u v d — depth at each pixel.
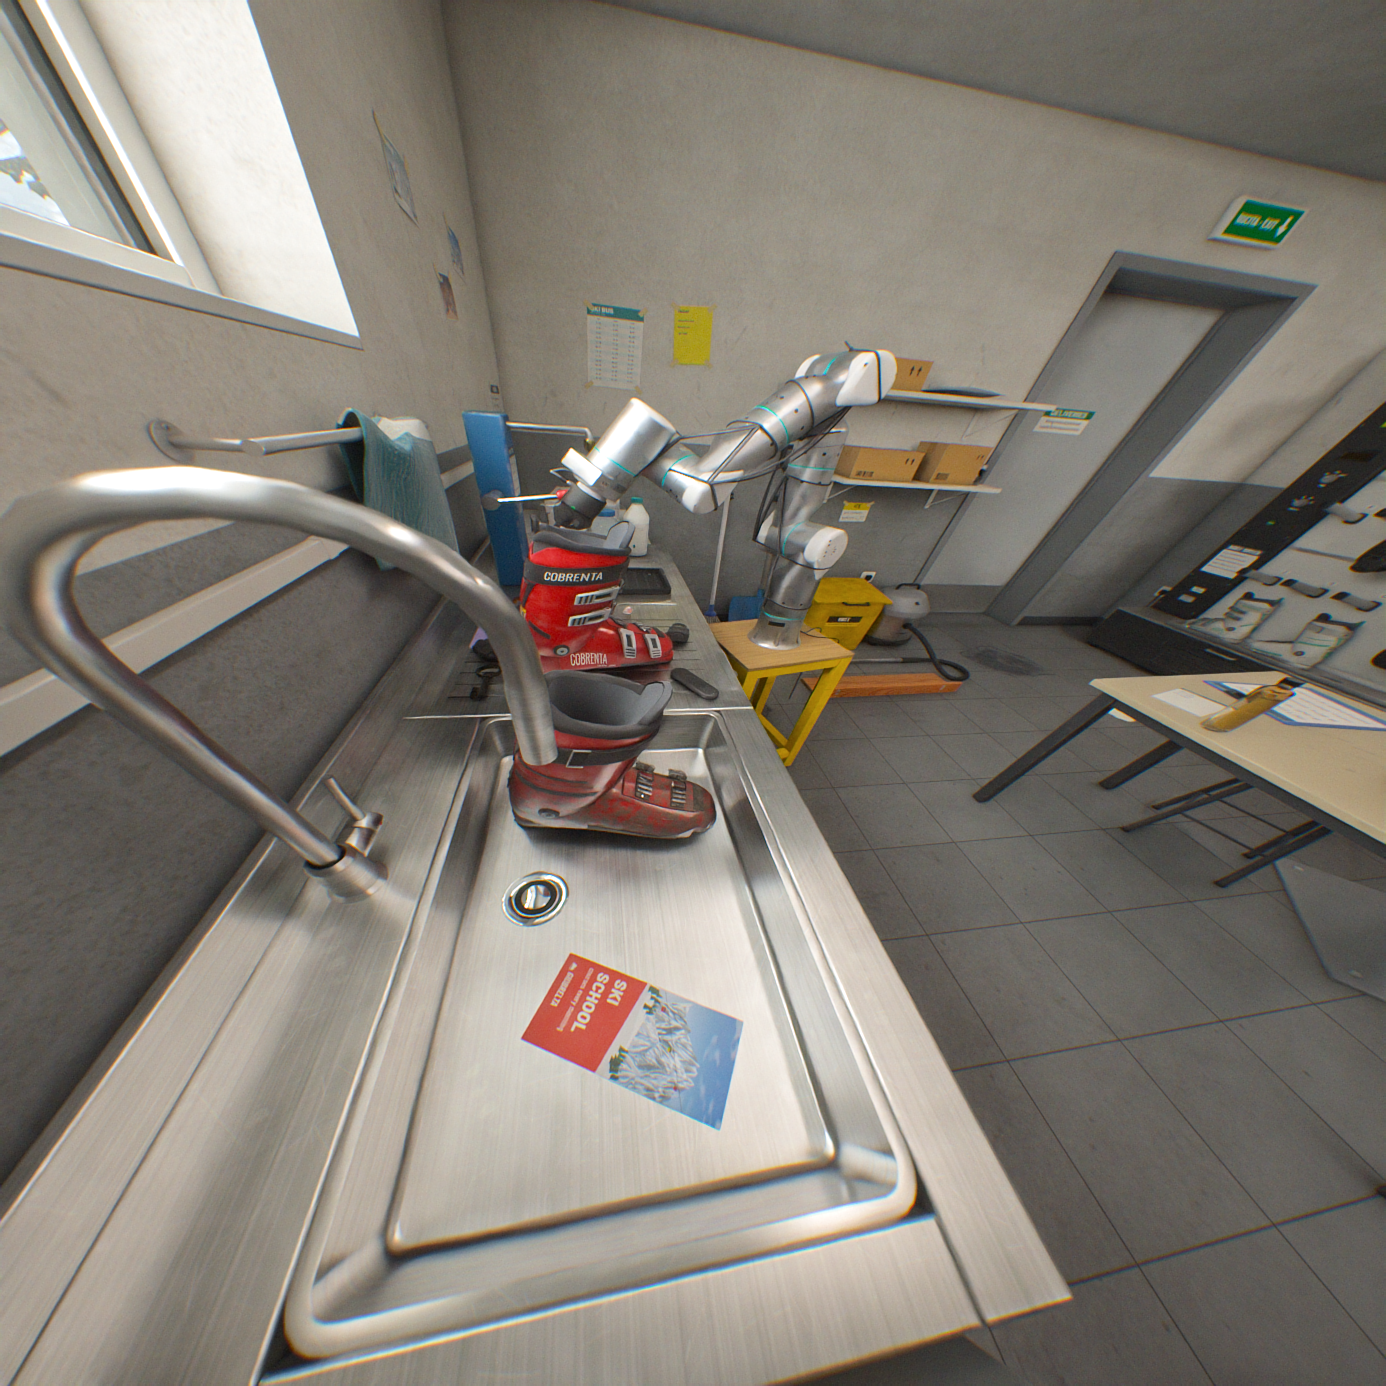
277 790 0.466
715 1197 0.347
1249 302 1.944
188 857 0.363
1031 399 2.023
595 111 1.281
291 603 0.496
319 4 0.590
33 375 0.272
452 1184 0.355
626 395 1.823
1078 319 1.810
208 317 0.400
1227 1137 0.877
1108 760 1.903
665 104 1.287
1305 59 1.146
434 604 0.940
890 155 1.416
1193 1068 0.971
